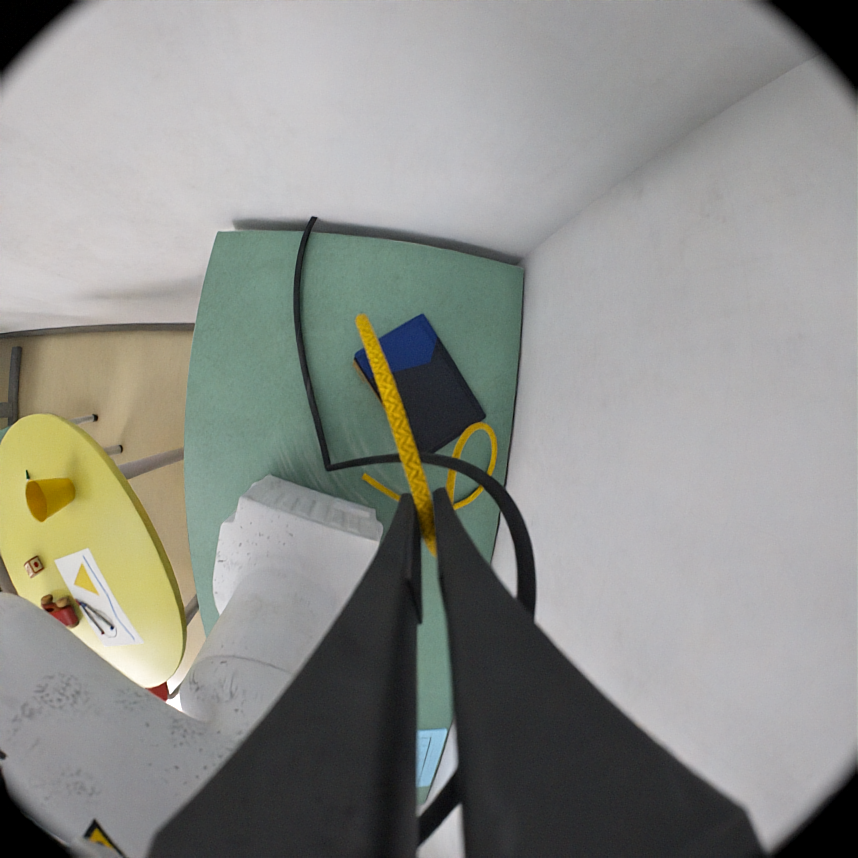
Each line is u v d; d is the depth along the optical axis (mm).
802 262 53
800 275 55
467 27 65
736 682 61
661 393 138
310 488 279
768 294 72
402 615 55
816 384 55
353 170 186
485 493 310
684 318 121
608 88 81
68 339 661
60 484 300
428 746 334
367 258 269
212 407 255
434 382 284
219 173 169
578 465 206
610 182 155
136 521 365
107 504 351
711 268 100
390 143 156
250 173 177
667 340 133
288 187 203
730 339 95
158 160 132
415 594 66
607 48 58
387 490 286
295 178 192
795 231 51
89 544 344
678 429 126
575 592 185
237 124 122
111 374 721
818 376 54
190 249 294
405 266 276
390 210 243
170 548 806
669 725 81
